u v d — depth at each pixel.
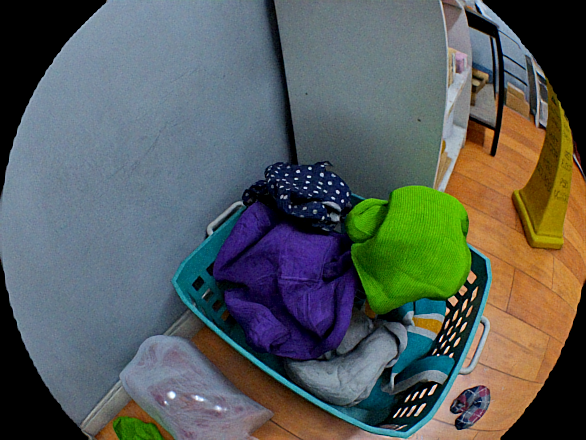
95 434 0.390
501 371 0.494
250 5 0.444
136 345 0.570
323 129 0.640
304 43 0.499
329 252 0.508
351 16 0.390
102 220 0.416
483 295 0.419
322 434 0.509
